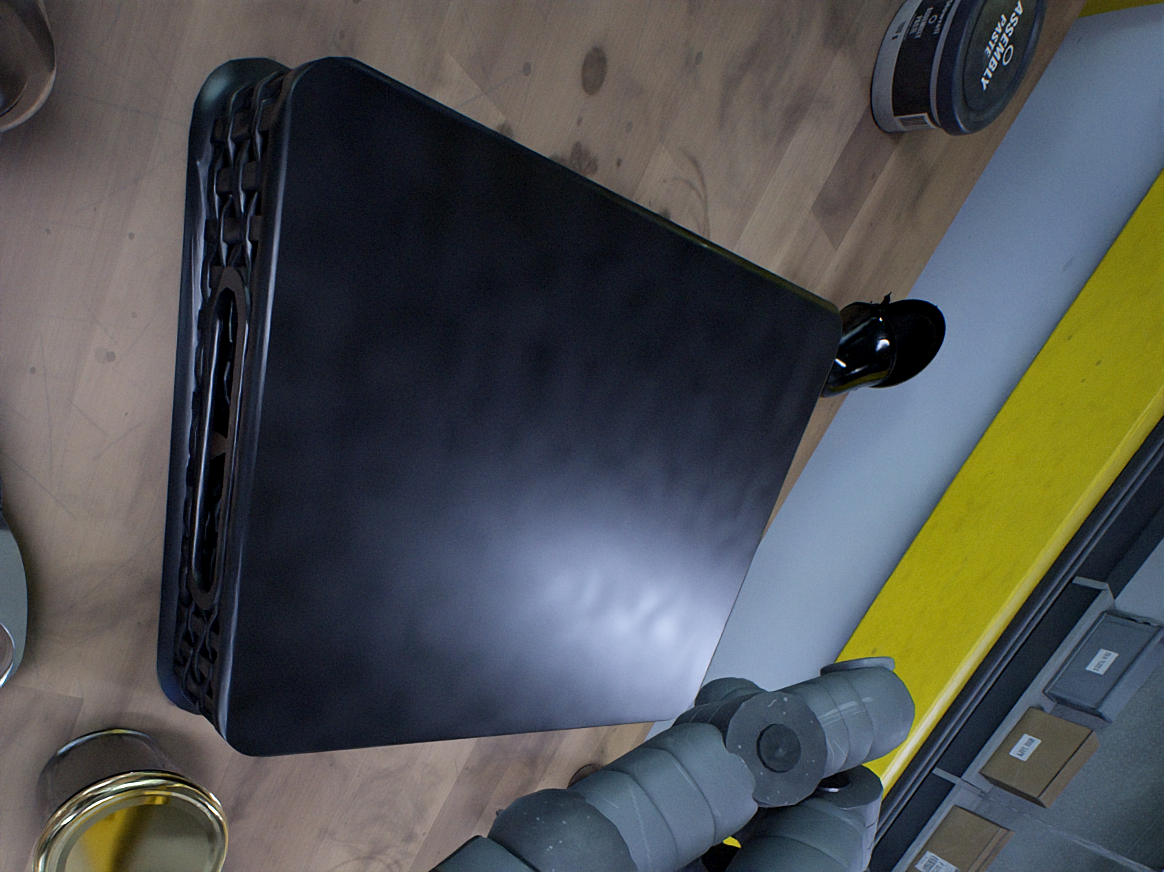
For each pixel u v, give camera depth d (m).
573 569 0.367
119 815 0.299
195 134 0.255
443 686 0.360
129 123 0.247
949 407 0.563
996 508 0.509
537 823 0.096
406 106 0.230
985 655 0.519
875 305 0.431
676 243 0.306
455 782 0.499
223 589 0.286
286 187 0.223
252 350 0.246
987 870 3.537
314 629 0.306
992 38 0.367
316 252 0.237
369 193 0.236
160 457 0.303
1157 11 0.510
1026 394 0.508
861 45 0.384
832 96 0.390
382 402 0.273
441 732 0.374
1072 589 3.163
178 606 0.330
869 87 0.399
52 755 0.341
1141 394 0.463
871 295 0.481
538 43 0.302
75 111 0.239
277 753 0.327
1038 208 0.544
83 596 0.314
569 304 0.294
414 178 0.241
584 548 0.364
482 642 0.359
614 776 0.100
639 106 0.337
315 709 0.326
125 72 0.241
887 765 0.531
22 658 0.313
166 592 0.328
